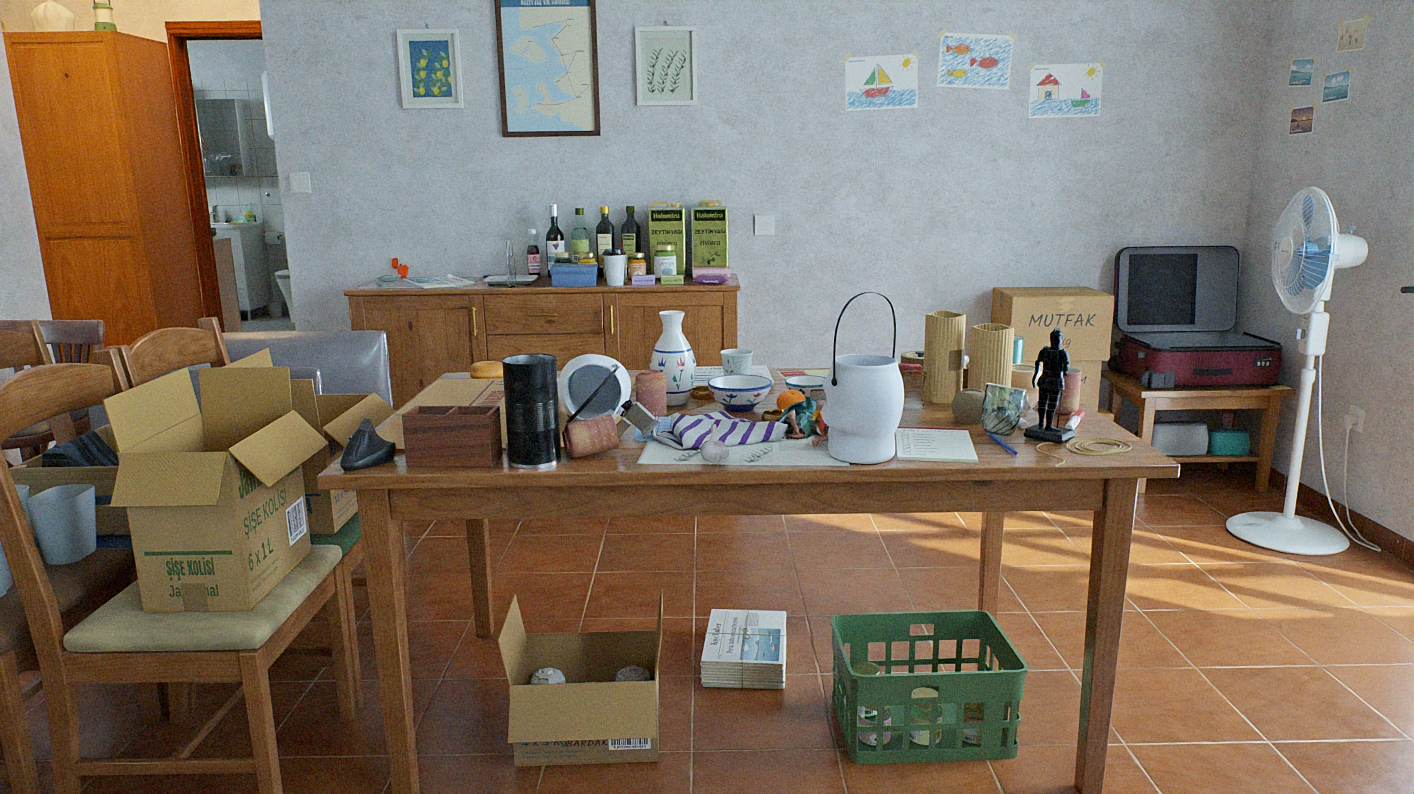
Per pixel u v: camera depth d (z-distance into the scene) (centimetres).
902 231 402.6
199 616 184.5
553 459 179.2
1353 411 335.9
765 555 323.8
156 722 229.2
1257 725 223.0
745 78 387.7
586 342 369.1
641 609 285.4
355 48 383.9
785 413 202.7
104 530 224.7
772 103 390.1
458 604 290.1
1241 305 407.0
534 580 306.4
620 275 367.0
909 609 283.3
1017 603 286.3
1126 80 389.1
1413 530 309.3
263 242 866.4
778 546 331.3
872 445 175.8
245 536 184.1
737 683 241.3
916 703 207.3
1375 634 264.8
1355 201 334.8
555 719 204.0
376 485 175.2
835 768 209.1
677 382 219.2
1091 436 193.7
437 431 177.2
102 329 333.7
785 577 306.3
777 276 406.7
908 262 405.7
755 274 406.4
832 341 413.4
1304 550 317.9
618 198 398.5
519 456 177.3
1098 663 190.9
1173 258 400.4
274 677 249.5
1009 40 385.0
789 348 414.0
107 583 212.3
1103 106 391.4
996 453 183.1
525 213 399.7
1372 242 326.6
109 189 529.8
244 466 184.1
